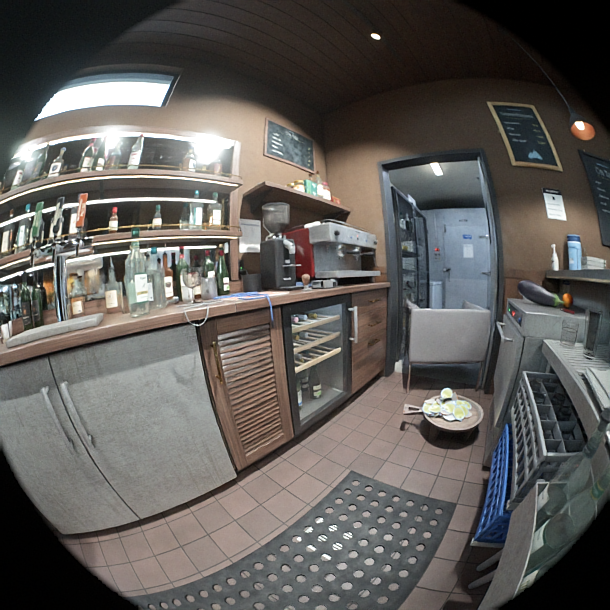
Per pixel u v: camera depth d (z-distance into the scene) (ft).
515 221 3.659
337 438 4.176
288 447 3.931
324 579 1.161
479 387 5.232
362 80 4.219
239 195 4.671
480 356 4.831
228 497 2.513
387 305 6.525
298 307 3.690
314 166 6.488
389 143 5.323
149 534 1.245
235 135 4.162
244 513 2.240
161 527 1.489
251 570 1.219
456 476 2.550
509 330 2.798
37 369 0.740
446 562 1.030
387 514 2.154
